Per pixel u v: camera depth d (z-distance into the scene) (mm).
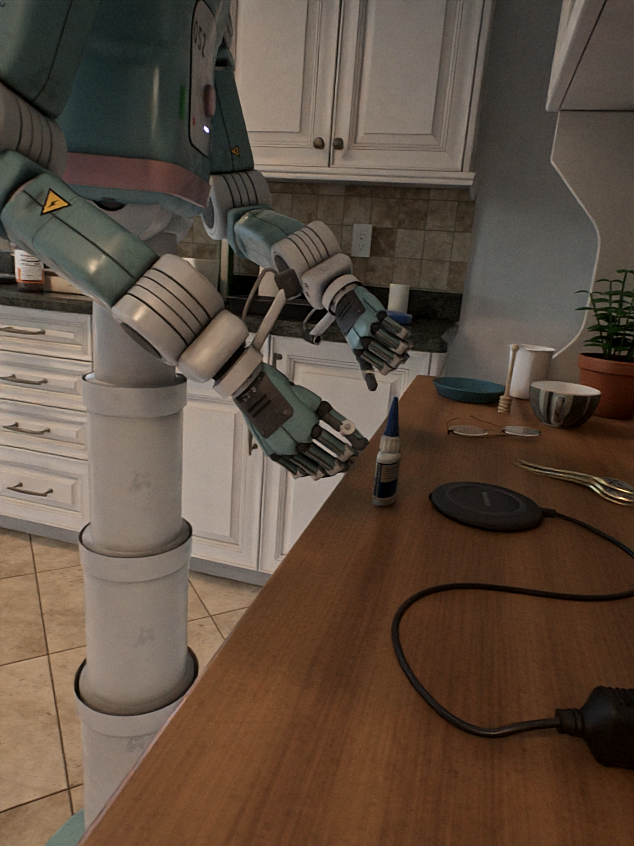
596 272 1044
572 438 804
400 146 1707
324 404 421
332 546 438
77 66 452
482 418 879
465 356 2130
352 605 363
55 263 403
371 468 618
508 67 1880
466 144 1654
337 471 431
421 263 2086
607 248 1030
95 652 712
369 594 377
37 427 1967
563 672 316
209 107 610
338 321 574
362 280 2158
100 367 636
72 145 530
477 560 434
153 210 559
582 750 263
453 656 322
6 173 407
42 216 404
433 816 226
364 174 1738
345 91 1713
